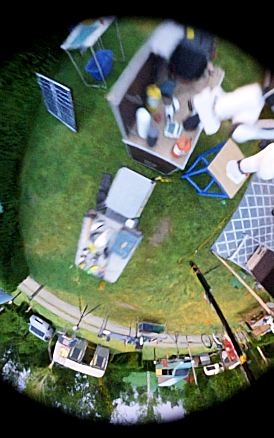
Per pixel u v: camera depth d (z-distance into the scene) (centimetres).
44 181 151.0
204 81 34.3
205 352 526.8
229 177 63.5
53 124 116.3
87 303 260.6
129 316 256.1
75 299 265.1
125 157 125.9
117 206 83.1
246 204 119.6
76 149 128.9
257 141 83.7
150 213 147.0
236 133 23.0
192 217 140.6
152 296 206.3
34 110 98.5
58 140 125.4
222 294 188.6
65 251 193.6
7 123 72.1
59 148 128.8
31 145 126.9
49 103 89.0
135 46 55.5
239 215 127.3
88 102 101.3
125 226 80.4
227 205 126.8
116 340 406.7
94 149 127.0
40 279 266.0
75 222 168.1
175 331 285.4
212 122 31.7
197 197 130.6
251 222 126.5
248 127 18.3
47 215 170.8
